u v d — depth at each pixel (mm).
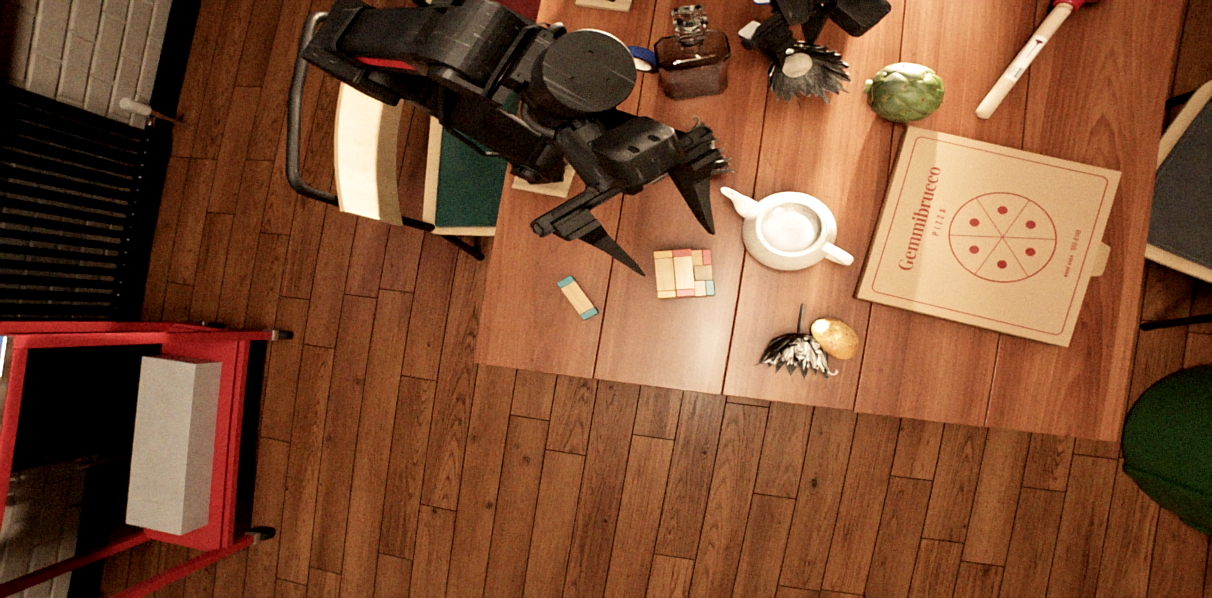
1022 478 1516
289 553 1839
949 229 838
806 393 900
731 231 926
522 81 407
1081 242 807
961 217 835
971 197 834
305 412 1844
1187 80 1483
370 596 1789
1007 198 826
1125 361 827
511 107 454
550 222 485
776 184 918
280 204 1886
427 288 1792
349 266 1837
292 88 935
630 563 1669
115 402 1920
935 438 1554
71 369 1770
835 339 836
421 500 1773
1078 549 1483
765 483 1621
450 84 443
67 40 1612
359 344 1821
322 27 560
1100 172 806
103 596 1950
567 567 1697
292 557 1837
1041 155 820
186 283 1935
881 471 1573
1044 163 819
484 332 981
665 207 943
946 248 837
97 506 1901
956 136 840
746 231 870
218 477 1643
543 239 972
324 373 1837
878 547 1566
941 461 1549
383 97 625
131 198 1736
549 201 972
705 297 929
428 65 438
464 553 1746
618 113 470
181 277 1939
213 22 1964
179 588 1902
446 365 1774
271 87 1912
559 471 1710
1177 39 1491
